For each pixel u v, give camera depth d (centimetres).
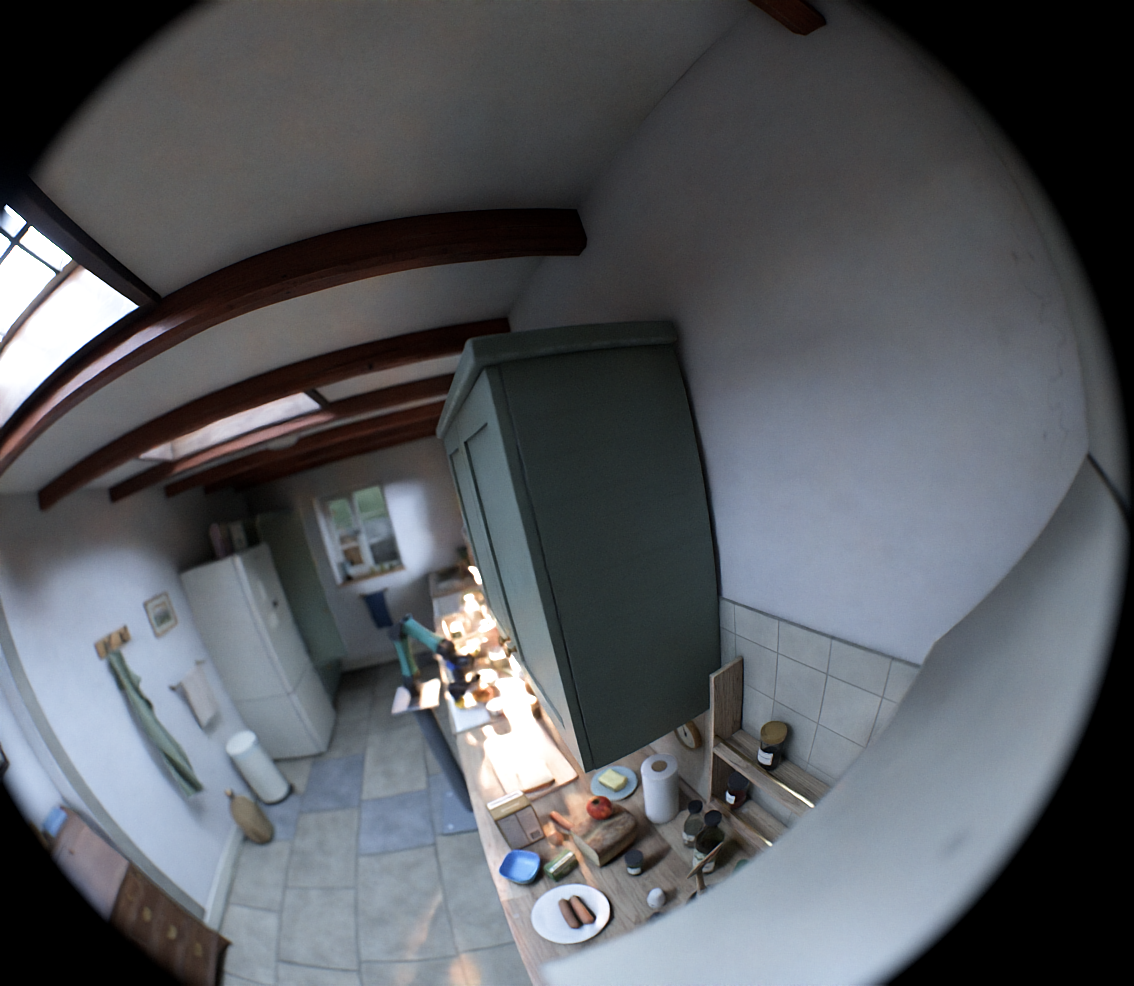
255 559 236.1
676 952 7.0
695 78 25.3
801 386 36.5
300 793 183.0
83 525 99.1
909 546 26.1
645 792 74.2
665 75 27.0
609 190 54.9
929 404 21.0
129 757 75.6
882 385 26.0
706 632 59.5
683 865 56.4
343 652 290.4
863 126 12.2
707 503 59.8
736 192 32.8
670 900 46.9
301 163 32.6
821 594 39.5
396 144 36.7
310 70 16.5
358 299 84.1
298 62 14.2
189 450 146.5
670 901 46.6
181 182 21.7
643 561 54.6
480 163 46.6
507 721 138.0
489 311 120.2
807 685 41.2
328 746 237.9
